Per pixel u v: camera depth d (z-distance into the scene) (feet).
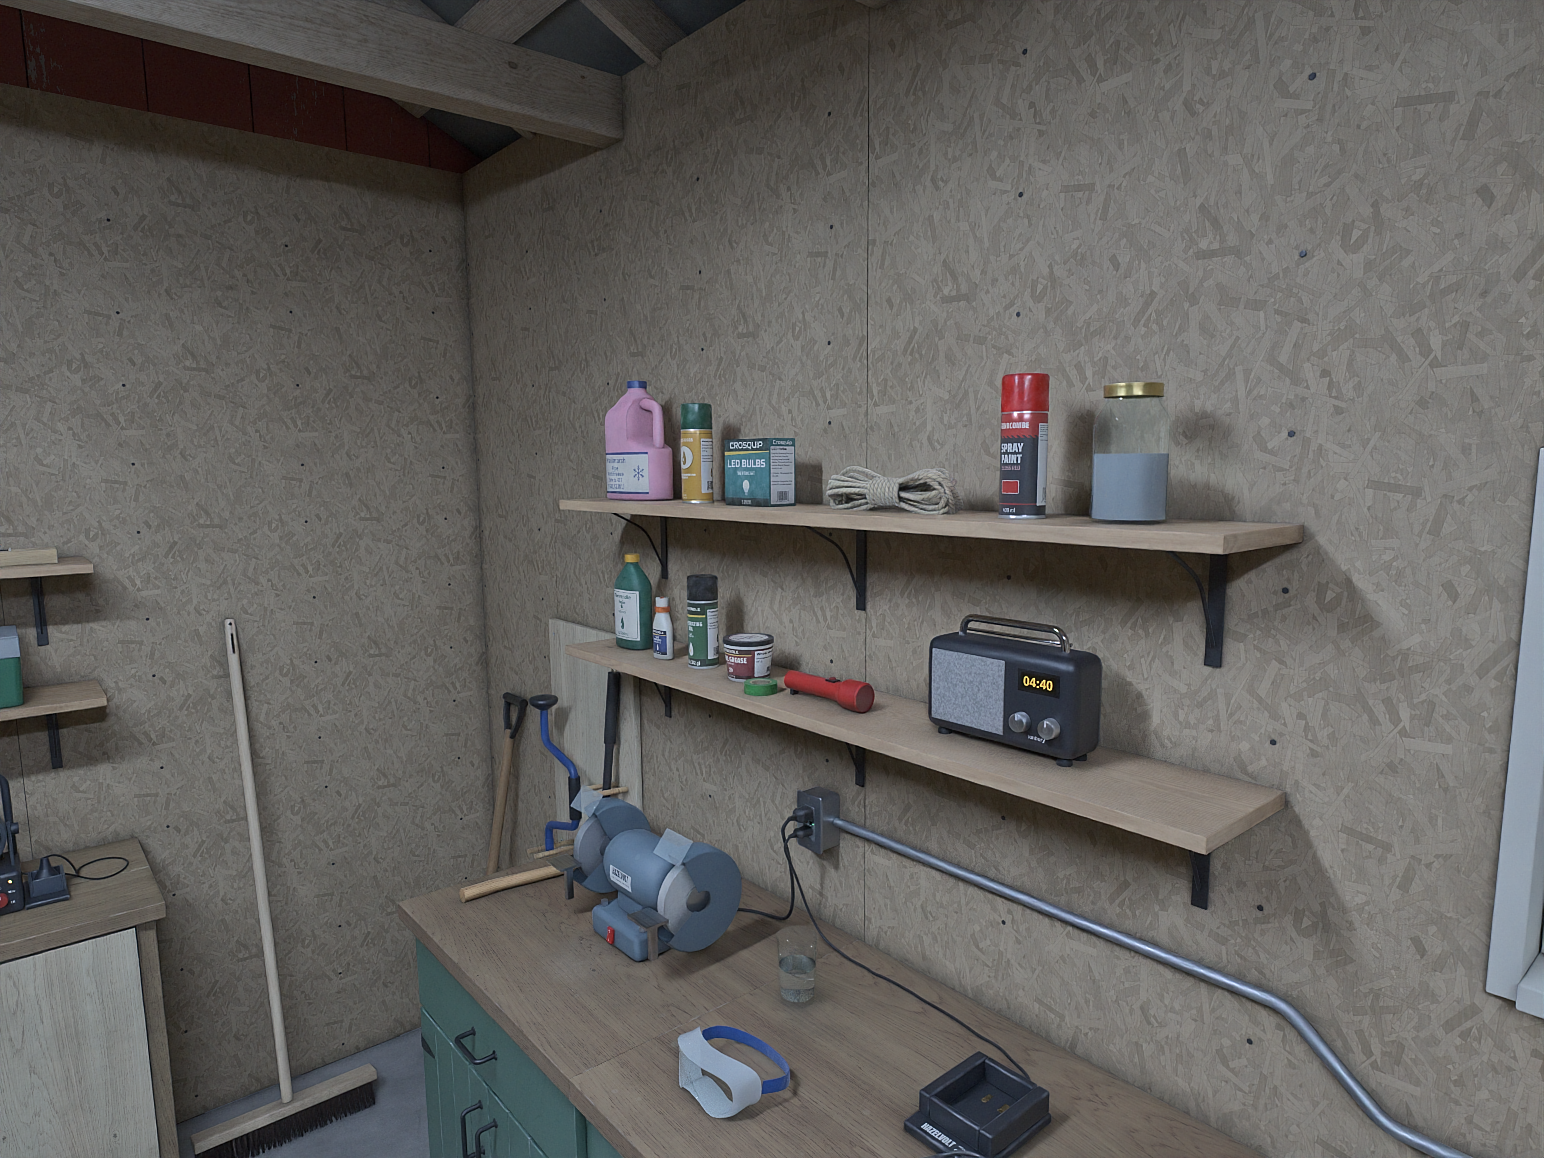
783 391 6.027
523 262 8.607
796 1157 4.079
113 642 7.916
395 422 9.255
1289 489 3.753
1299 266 3.649
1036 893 4.878
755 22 5.906
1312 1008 3.870
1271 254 3.723
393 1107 8.778
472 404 9.746
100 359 7.673
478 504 9.893
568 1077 4.625
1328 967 3.807
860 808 5.838
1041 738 4.214
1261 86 3.693
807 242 5.732
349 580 9.115
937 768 4.364
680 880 5.470
